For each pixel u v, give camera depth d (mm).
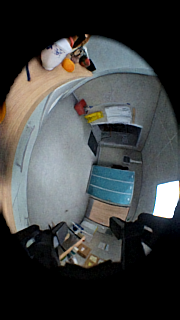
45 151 729
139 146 1470
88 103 1221
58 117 849
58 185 1005
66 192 1201
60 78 56
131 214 1024
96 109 1326
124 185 1347
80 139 1533
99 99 1014
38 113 126
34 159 530
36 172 566
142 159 1426
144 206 521
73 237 727
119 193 1354
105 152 2669
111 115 1217
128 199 1096
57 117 829
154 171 444
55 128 848
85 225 1510
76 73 91
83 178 1803
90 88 792
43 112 197
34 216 296
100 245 612
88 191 1911
